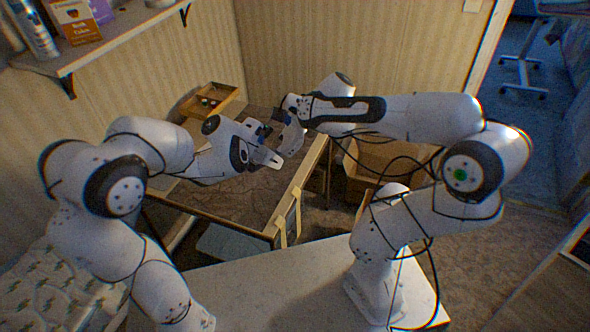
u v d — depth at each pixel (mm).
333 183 2340
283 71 2132
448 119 626
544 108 2833
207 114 1644
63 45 1028
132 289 753
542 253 1870
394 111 703
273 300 1081
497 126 636
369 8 1664
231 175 920
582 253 1364
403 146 2085
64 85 1148
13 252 1130
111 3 1238
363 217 851
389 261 944
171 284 740
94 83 1255
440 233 716
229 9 1937
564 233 1954
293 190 1348
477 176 555
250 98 2408
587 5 2284
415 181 1959
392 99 713
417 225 735
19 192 1100
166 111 1658
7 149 1035
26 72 1031
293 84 2168
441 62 1695
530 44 3171
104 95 1308
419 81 1809
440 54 1671
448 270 1828
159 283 734
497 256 1872
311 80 2091
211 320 1036
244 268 1169
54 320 868
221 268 1174
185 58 1691
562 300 1134
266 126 1096
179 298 735
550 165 2353
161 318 722
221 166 899
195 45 1737
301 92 2185
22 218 1130
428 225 716
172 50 1592
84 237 574
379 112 708
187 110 1617
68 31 984
